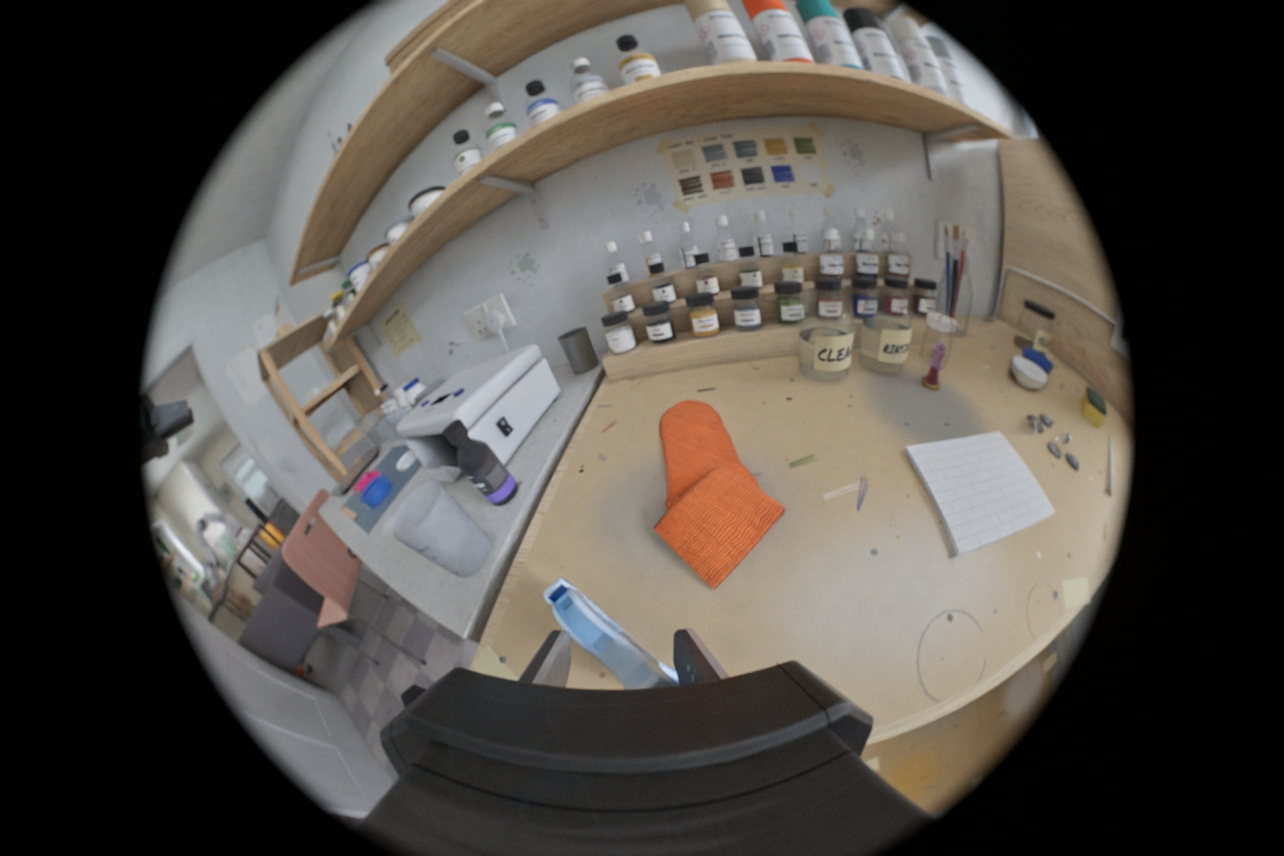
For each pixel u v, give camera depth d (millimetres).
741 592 140
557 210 400
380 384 816
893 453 169
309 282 510
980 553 72
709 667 62
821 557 137
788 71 101
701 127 267
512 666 127
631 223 406
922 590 85
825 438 213
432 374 724
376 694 512
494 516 259
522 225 423
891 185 226
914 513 124
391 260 336
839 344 235
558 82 219
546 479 307
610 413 359
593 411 378
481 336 598
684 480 228
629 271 467
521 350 391
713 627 128
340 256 448
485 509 272
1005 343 178
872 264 267
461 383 369
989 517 79
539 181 362
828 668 83
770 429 247
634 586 165
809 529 156
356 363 728
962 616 56
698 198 356
